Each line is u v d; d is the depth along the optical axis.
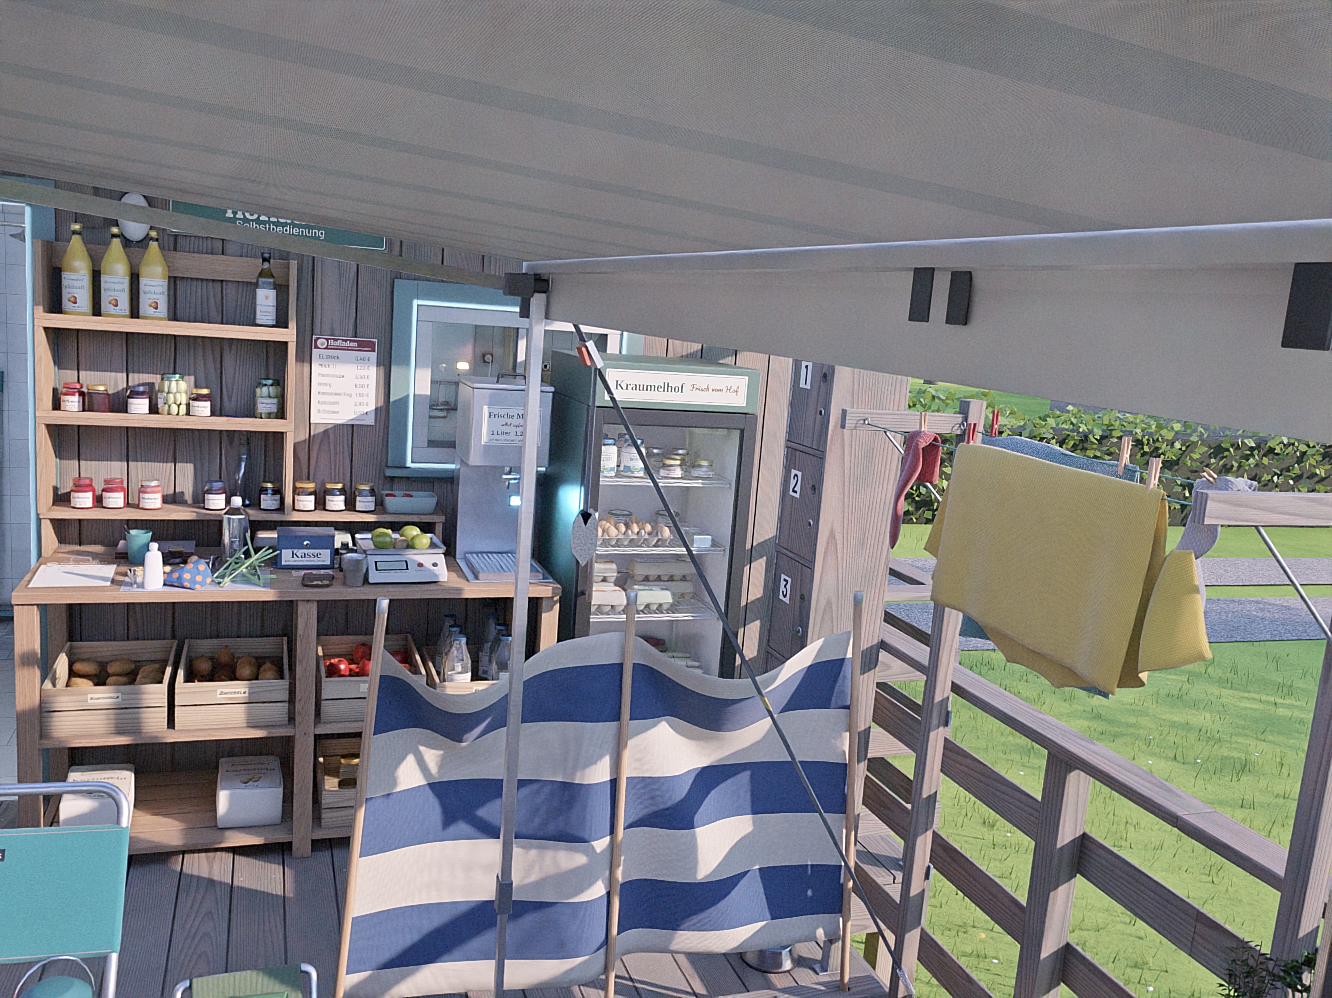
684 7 0.311
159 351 3.757
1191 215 0.524
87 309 3.539
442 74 0.458
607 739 2.617
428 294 3.999
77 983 1.519
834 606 2.991
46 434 3.538
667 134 0.518
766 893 2.881
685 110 0.456
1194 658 1.645
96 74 0.604
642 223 0.962
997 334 0.762
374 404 4.017
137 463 3.797
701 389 3.757
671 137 0.524
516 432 3.790
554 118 0.522
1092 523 1.784
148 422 3.588
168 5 0.409
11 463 5.878
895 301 0.889
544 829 2.622
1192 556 1.649
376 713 2.426
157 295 3.588
